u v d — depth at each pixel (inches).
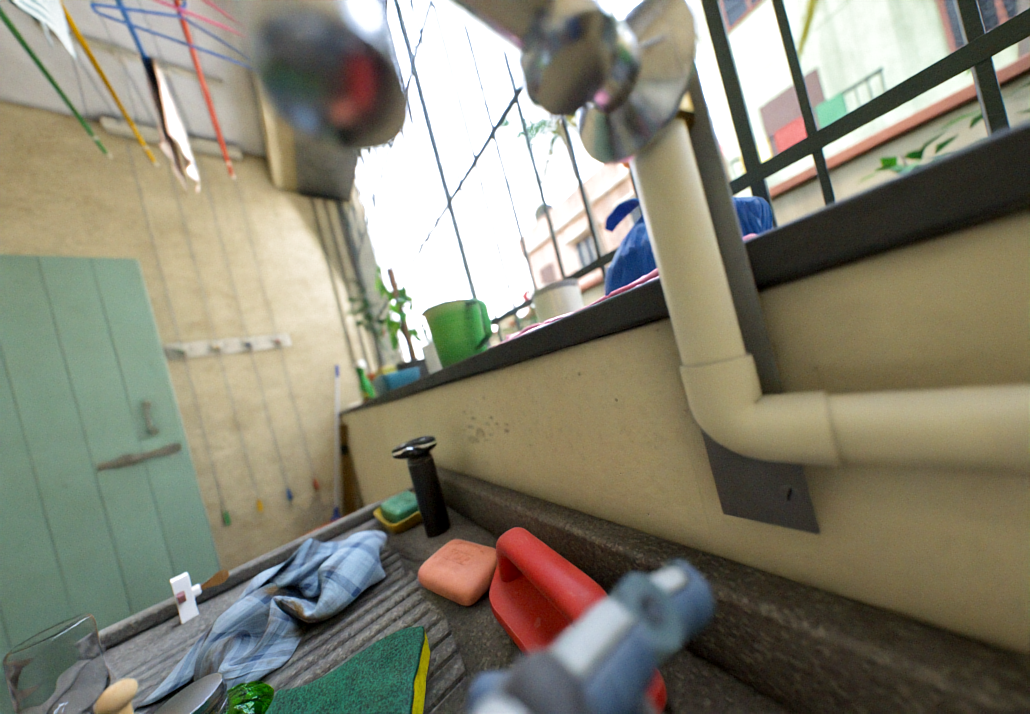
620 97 4.58
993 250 3.73
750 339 5.40
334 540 19.49
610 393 8.83
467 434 17.65
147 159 68.51
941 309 4.11
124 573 53.76
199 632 13.33
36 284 52.95
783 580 6.12
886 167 52.53
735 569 6.69
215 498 66.44
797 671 5.46
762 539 6.46
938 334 4.18
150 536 56.27
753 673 6.10
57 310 53.89
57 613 49.01
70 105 45.95
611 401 8.87
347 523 20.49
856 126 13.23
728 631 6.33
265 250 79.73
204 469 66.11
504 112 29.86
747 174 16.43
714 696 6.29
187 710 6.96
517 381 12.47
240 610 11.09
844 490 5.27
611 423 9.04
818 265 4.67
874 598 5.26
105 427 55.08
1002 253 3.69
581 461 10.43
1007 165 3.33
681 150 4.91
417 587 12.47
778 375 5.22
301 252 84.98
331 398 83.69
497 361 12.53
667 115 4.57
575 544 9.86
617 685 2.26
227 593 16.19
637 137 4.91
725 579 6.50
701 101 5.23
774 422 4.50
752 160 16.16
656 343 7.41
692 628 2.96
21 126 58.29
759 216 12.68
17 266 52.03
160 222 68.15
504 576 9.43
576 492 10.98
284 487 74.17
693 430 7.14
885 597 5.15
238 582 16.79
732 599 6.14
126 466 55.76
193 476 60.95
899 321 4.42
